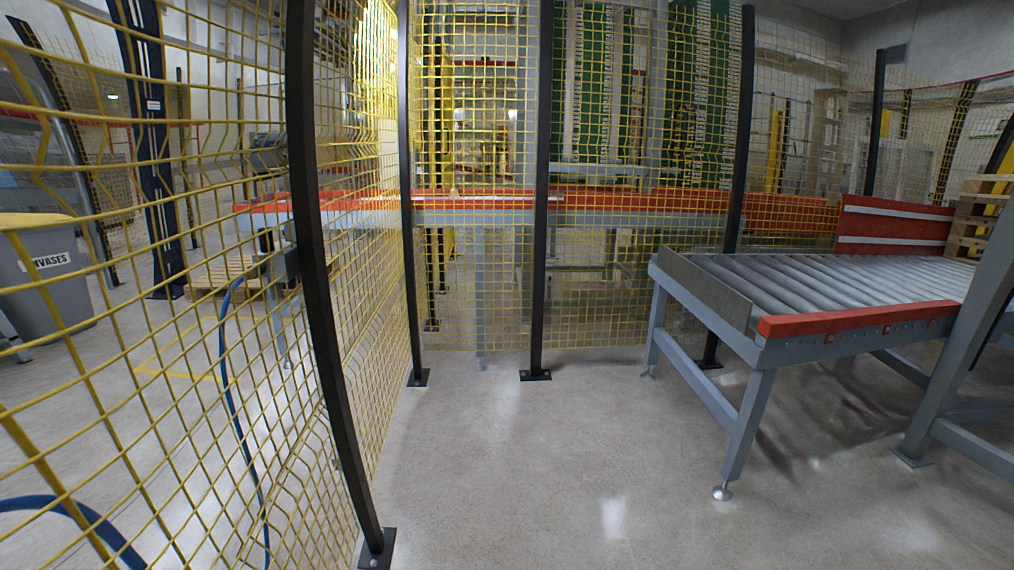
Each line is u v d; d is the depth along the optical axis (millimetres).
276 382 1993
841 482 1312
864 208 2080
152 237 2814
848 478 1324
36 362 1846
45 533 999
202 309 2797
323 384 894
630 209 2016
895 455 1395
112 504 1077
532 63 2359
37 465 252
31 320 1951
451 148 3994
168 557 938
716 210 2124
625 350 2515
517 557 1146
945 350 1239
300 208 768
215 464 1347
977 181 1987
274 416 1720
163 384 1791
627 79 2672
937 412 1255
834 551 1021
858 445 1504
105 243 2981
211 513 1115
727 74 2720
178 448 1377
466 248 4795
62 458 1242
